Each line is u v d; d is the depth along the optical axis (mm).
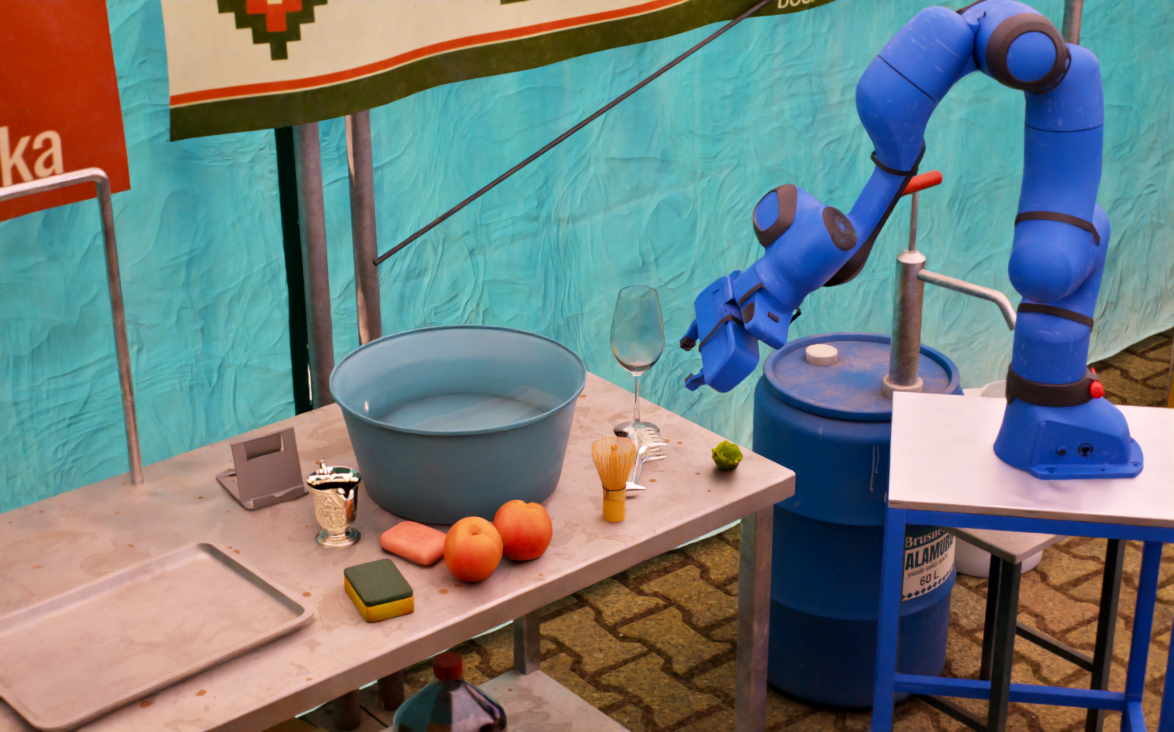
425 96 3244
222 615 2360
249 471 2628
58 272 2890
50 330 2907
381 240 3272
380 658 2290
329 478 2541
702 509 2615
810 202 2634
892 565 2792
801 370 3481
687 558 4077
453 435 2473
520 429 2510
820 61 3894
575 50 3348
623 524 2577
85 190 2781
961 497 2751
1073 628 3814
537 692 3291
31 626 2337
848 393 3389
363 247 3167
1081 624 3828
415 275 3337
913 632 3488
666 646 3752
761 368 4089
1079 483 2790
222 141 2987
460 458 2505
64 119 2717
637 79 3549
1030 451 2813
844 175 4046
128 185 2821
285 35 2907
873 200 2690
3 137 2676
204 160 2980
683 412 3933
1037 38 2523
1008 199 4450
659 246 3748
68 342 2927
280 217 3112
